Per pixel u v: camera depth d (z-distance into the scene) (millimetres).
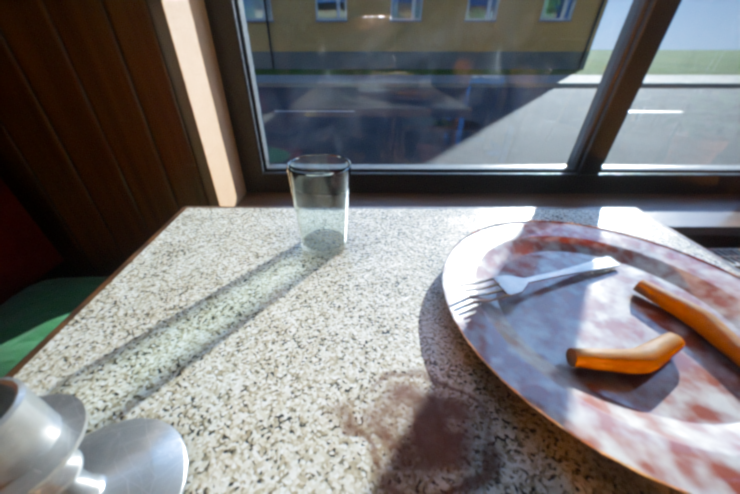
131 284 313
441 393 216
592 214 440
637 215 437
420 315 278
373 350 246
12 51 525
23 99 566
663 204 784
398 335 259
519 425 198
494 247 345
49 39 513
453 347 249
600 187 829
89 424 199
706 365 229
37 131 599
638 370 214
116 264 790
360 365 235
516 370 214
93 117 584
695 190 832
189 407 208
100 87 554
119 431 189
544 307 279
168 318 275
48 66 536
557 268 327
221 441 190
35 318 513
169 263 343
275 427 197
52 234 739
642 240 351
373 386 220
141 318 275
